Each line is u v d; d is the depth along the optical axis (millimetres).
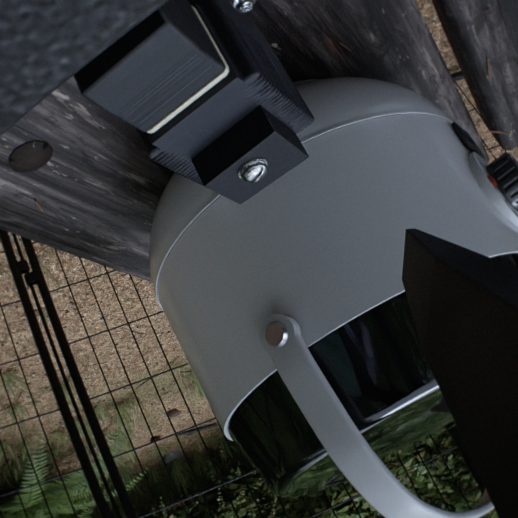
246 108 200
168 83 181
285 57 351
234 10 218
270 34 332
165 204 347
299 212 302
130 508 1287
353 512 4209
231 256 313
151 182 390
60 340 1421
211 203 321
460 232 300
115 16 131
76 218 387
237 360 312
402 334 283
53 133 322
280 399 301
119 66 171
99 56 173
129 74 173
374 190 302
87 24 129
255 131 201
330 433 280
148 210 411
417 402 285
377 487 277
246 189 217
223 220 316
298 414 297
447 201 307
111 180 372
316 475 332
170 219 339
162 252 346
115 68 171
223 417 334
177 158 207
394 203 300
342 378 287
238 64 193
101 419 2894
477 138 524
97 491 1290
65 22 126
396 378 281
